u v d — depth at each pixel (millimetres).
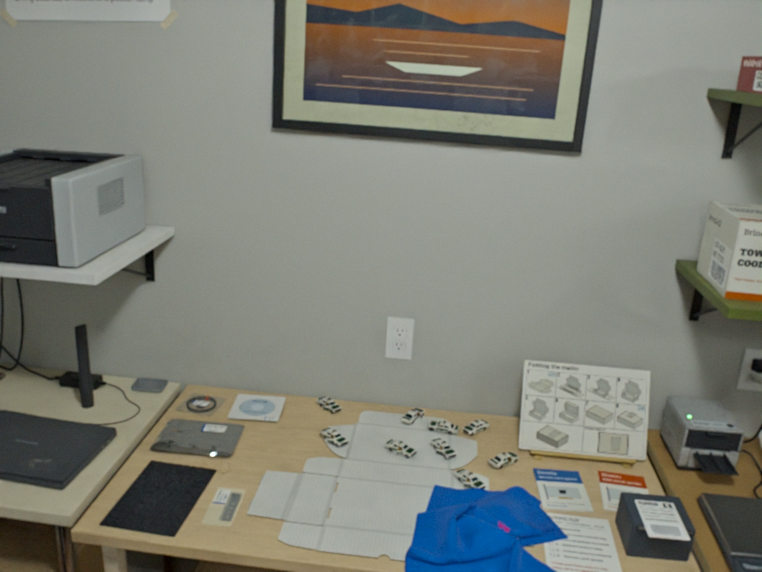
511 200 1652
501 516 1366
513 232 1676
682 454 1592
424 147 1636
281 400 1814
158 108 1673
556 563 1285
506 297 1728
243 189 1714
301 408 1800
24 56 1667
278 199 1712
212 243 1766
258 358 1854
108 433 1579
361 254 1734
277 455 1585
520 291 1720
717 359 1720
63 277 1375
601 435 1634
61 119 1707
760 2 1460
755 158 1562
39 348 1918
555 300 1717
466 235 1690
